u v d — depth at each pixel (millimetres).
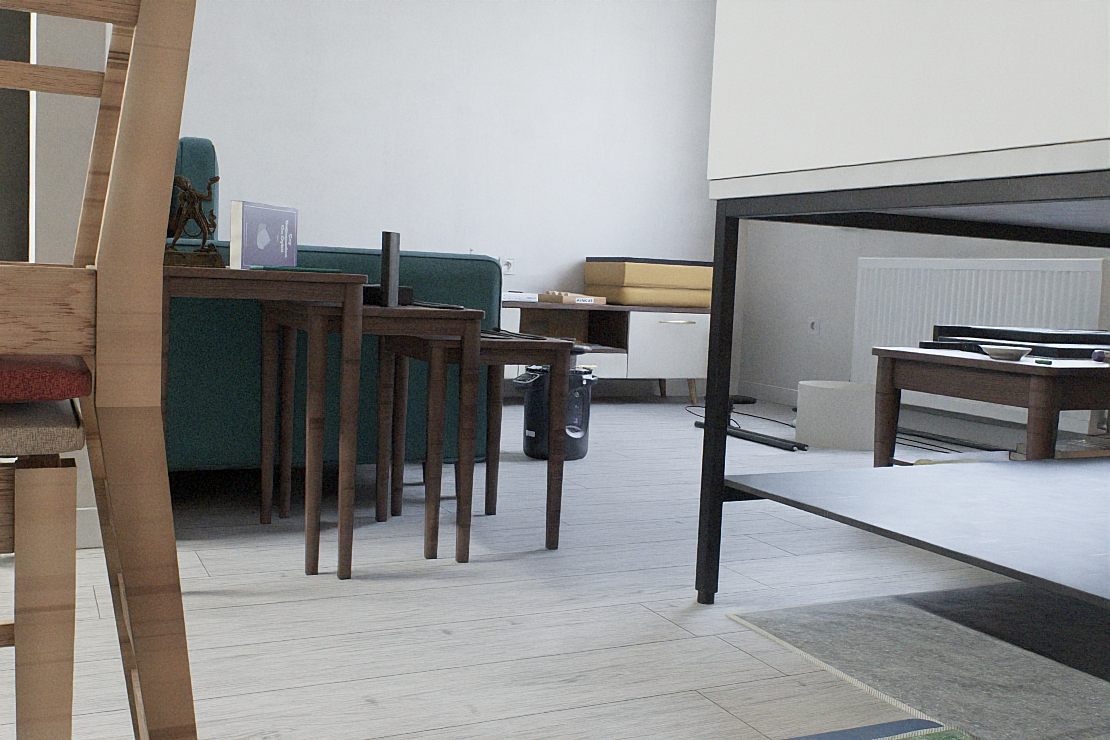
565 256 5216
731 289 1904
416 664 1582
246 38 4478
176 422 2388
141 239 754
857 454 3826
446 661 1600
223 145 4477
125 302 753
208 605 1811
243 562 2082
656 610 1896
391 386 2446
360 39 4686
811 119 1659
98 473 1120
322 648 1631
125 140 744
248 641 1647
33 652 745
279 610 1802
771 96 1746
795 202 1717
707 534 1930
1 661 1521
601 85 5217
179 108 758
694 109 5459
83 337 749
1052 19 1277
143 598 777
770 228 5499
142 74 745
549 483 2281
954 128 1408
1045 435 2516
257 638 1662
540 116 5091
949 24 1417
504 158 5031
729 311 1907
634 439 3945
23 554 736
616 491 2953
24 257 4191
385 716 1393
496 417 2568
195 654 1582
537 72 5064
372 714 1397
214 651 1598
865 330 4695
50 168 2053
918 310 4418
